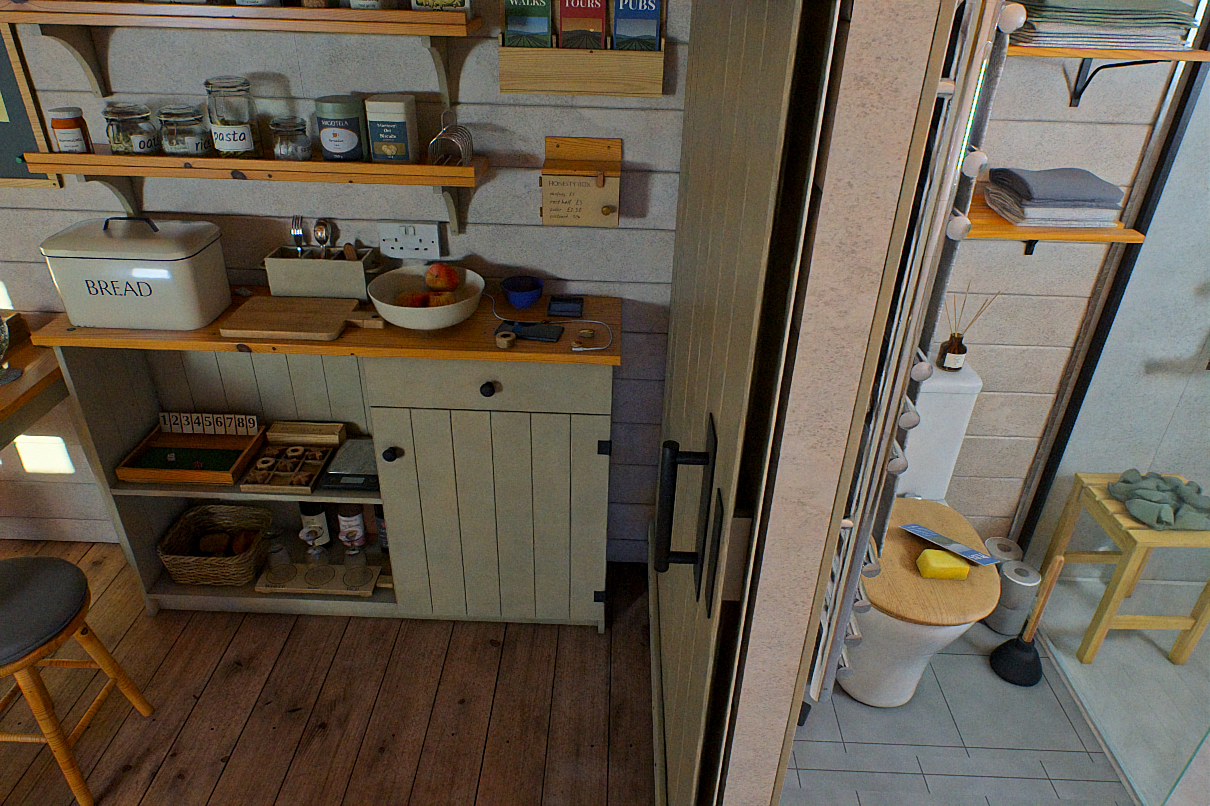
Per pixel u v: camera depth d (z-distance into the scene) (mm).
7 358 2014
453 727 1982
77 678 2082
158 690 2056
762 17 769
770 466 901
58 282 1781
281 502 2426
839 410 828
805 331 784
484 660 2167
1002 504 2370
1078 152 1859
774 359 836
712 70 1185
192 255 1768
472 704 2042
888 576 1822
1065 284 2022
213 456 2150
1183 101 1775
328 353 1794
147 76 1831
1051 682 2150
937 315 914
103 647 1839
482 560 2108
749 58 843
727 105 1004
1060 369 2142
